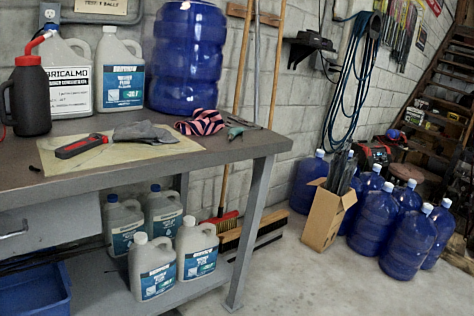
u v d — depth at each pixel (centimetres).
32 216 49.6
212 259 113.3
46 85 62.2
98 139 63.8
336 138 233.2
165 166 62.7
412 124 324.9
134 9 95.8
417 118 318.7
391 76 276.7
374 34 182.8
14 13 69.8
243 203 192.2
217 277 116.8
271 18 137.5
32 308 83.2
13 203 43.1
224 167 151.2
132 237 118.0
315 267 158.9
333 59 183.9
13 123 59.2
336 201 155.9
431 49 349.4
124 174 56.6
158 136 68.1
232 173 172.6
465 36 374.0
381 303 135.5
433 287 148.2
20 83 56.4
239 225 188.4
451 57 403.0
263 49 146.3
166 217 126.1
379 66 247.3
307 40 144.7
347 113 228.9
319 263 162.5
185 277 109.5
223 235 160.6
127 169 56.6
